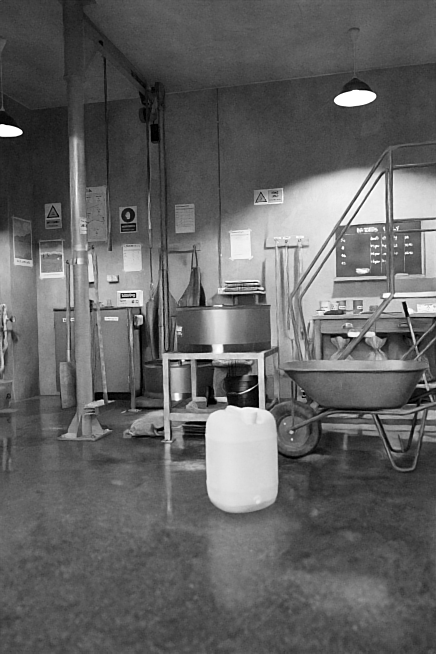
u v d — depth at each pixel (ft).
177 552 7.112
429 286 11.886
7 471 11.027
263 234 19.474
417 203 18.285
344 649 5.003
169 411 13.260
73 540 7.569
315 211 19.043
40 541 7.561
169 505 8.858
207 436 8.666
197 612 5.678
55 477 10.541
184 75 18.649
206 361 19.585
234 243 19.709
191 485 9.857
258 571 6.541
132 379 17.527
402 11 14.944
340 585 6.163
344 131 18.743
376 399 10.421
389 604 5.744
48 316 21.470
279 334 19.454
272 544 7.287
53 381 21.506
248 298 19.665
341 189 18.823
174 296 20.286
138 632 5.346
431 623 5.381
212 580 6.348
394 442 12.658
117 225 20.707
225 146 19.686
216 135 19.748
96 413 13.535
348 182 18.764
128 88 19.614
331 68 18.375
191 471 10.726
